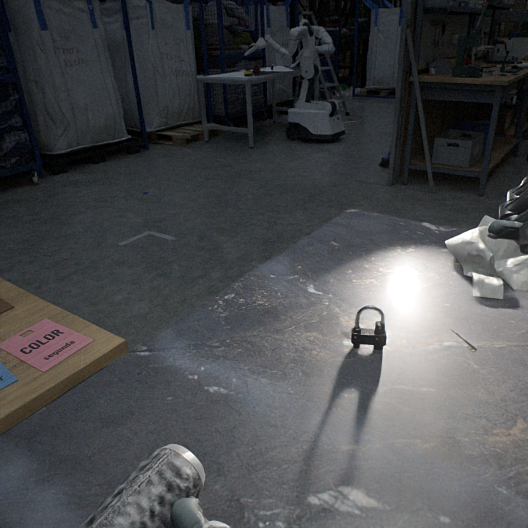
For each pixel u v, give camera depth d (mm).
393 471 535
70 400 656
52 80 4419
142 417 622
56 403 651
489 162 3588
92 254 2968
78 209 3745
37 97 4434
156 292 2506
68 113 4599
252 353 736
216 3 5724
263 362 715
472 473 528
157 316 2293
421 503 497
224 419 614
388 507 494
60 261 2891
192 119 6143
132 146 5345
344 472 536
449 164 3809
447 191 3850
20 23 4141
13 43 4226
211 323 815
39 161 4369
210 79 5415
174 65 5615
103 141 5086
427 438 575
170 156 5253
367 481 524
